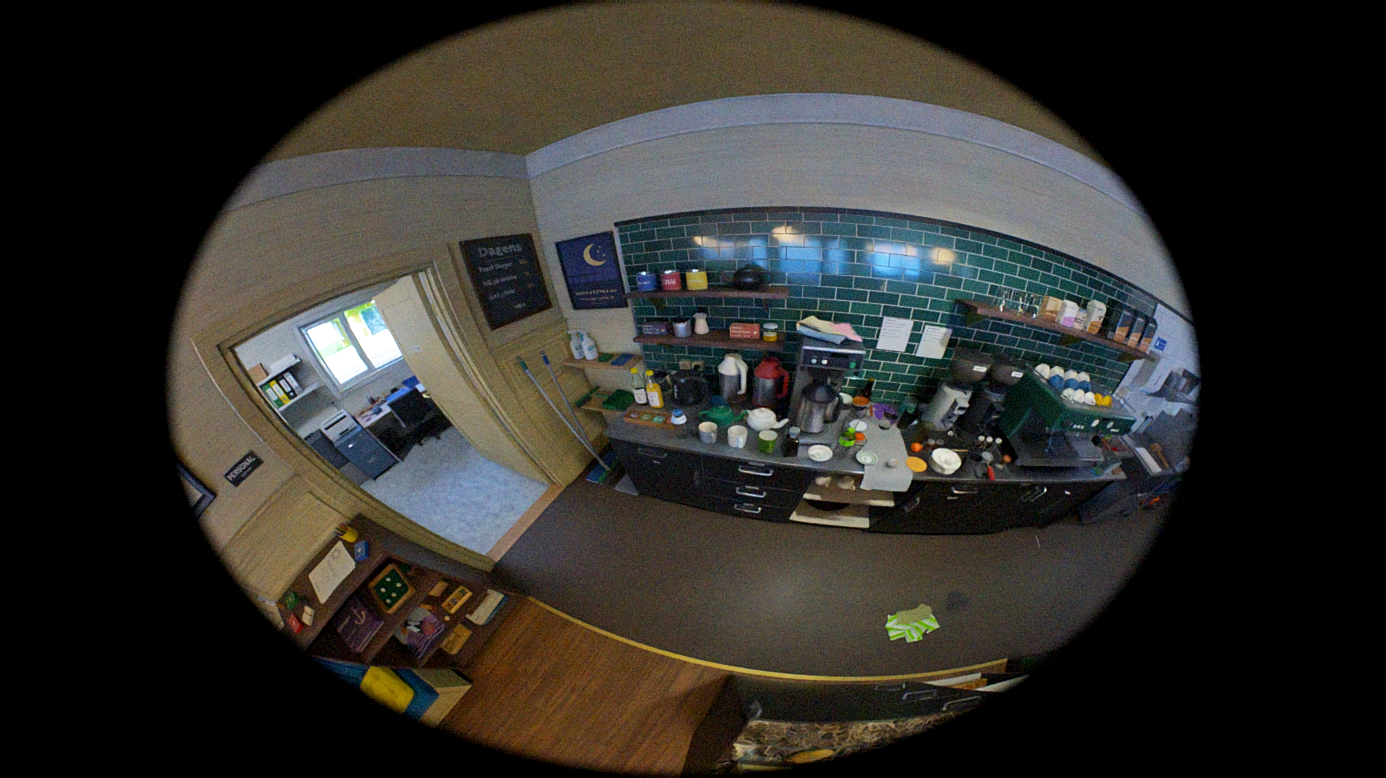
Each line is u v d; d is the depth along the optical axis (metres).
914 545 1.195
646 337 1.460
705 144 0.805
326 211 0.338
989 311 0.716
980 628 0.438
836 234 0.946
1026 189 0.367
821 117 0.544
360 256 0.573
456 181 0.764
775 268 1.155
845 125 0.548
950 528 1.091
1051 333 0.716
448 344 1.186
